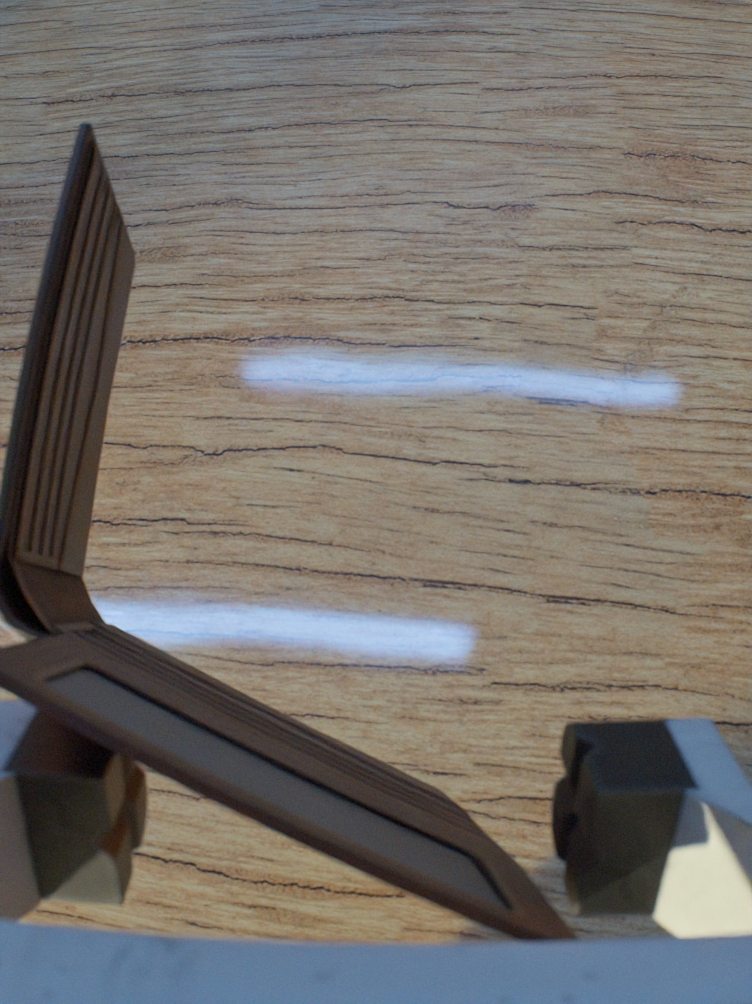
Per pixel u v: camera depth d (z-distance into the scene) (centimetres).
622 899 10.0
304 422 32.2
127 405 33.0
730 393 31.8
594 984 5.8
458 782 25.8
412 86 41.4
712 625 27.7
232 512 30.6
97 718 8.8
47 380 13.4
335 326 34.2
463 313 34.2
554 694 26.9
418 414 32.1
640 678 27.0
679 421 31.3
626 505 29.9
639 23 43.5
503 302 34.3
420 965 6.0
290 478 31.1
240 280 35.7
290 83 42.2
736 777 9.8
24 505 13.1
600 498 30.1
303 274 35.6
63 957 5.8
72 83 43.8
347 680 27.5
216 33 45.1
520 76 41.4
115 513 30.9
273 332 34.3
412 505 30.3
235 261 36.2
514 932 8.6
